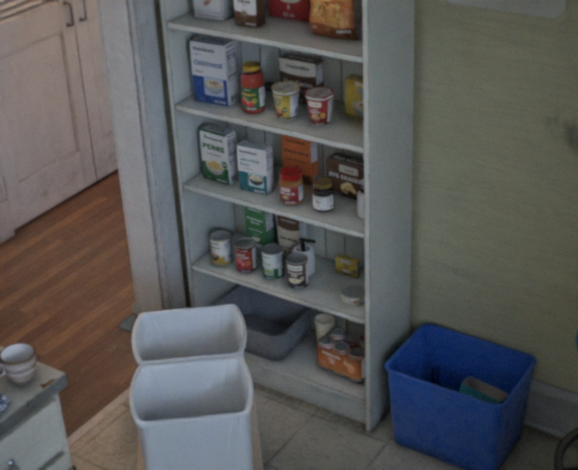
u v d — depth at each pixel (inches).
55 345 169.32
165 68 143.13
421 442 142.37
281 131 133.20
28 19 192.41
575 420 142.81
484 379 145.68
